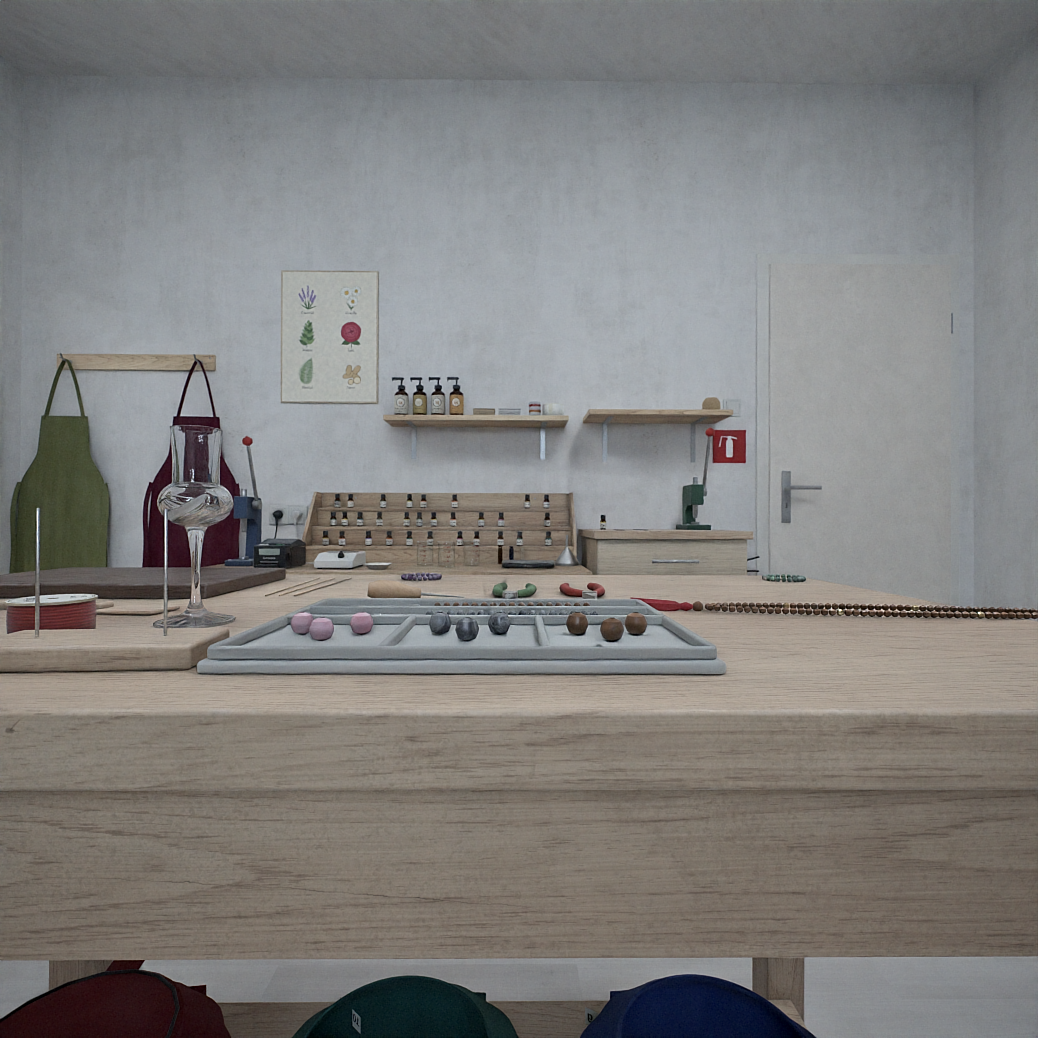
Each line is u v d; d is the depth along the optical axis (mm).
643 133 2617
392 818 319
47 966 1232
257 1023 864
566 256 2611
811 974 1216
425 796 319
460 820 319
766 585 843
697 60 2498
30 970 1221
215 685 323
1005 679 340
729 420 2615
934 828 322
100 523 2539
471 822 319
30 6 2245
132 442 2590
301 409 2598
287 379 2589
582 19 2296
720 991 790
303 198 2602
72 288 2590
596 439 2609
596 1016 772
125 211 2594
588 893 320
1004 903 322
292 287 2591
